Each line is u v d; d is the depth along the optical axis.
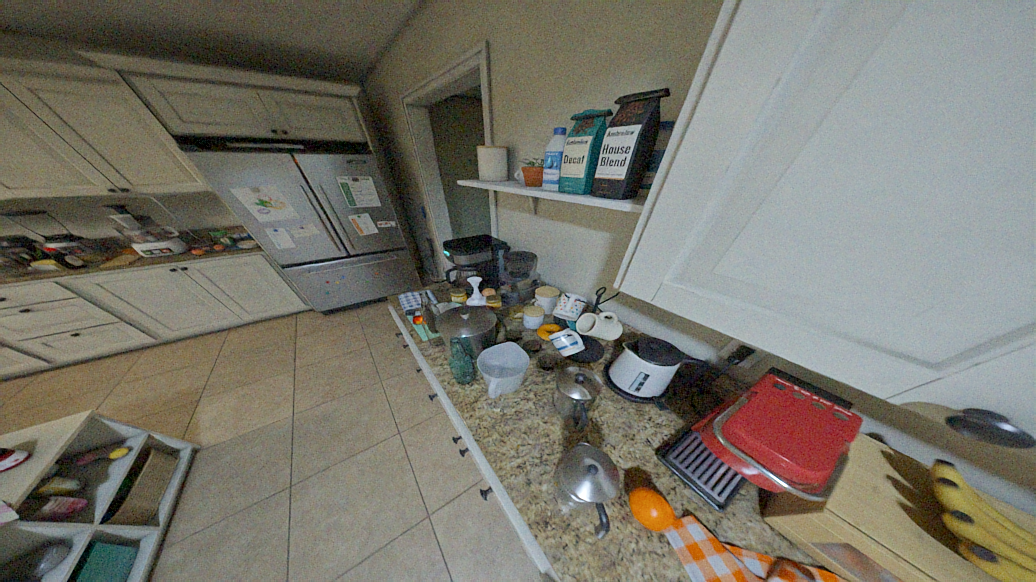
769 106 0.216
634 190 0.534
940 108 0.160
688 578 0.400
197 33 1.267
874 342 0.231
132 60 1.150
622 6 0.516
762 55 0.206
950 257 0.180
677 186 0.296
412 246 3.136
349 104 1.636
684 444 0.557
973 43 0.145
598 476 0.408
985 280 0.174
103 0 1.007
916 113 0.167
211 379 1.638
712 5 0.422
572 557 0.421
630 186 0.518
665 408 0.641
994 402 0.191
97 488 0.881
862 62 0.175
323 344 1.956
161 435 1.110
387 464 1.188
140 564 0.855
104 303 1.612
